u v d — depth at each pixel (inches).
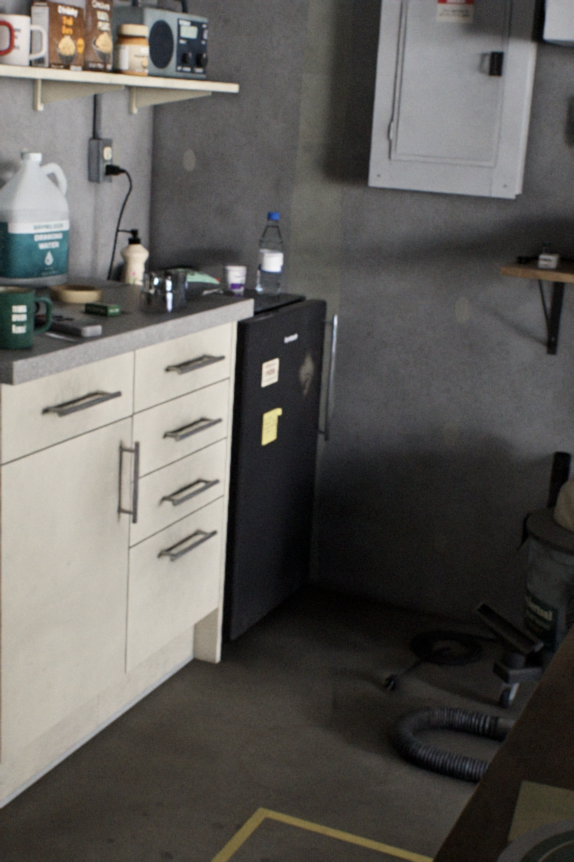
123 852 90.12
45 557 90.30
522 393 126.95
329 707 113.69
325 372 135.30
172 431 105.17
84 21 108.88
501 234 124.42
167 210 138.97
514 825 31.04
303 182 131.74
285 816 95.89
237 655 123.14
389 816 96.79
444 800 99.52
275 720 110.69
